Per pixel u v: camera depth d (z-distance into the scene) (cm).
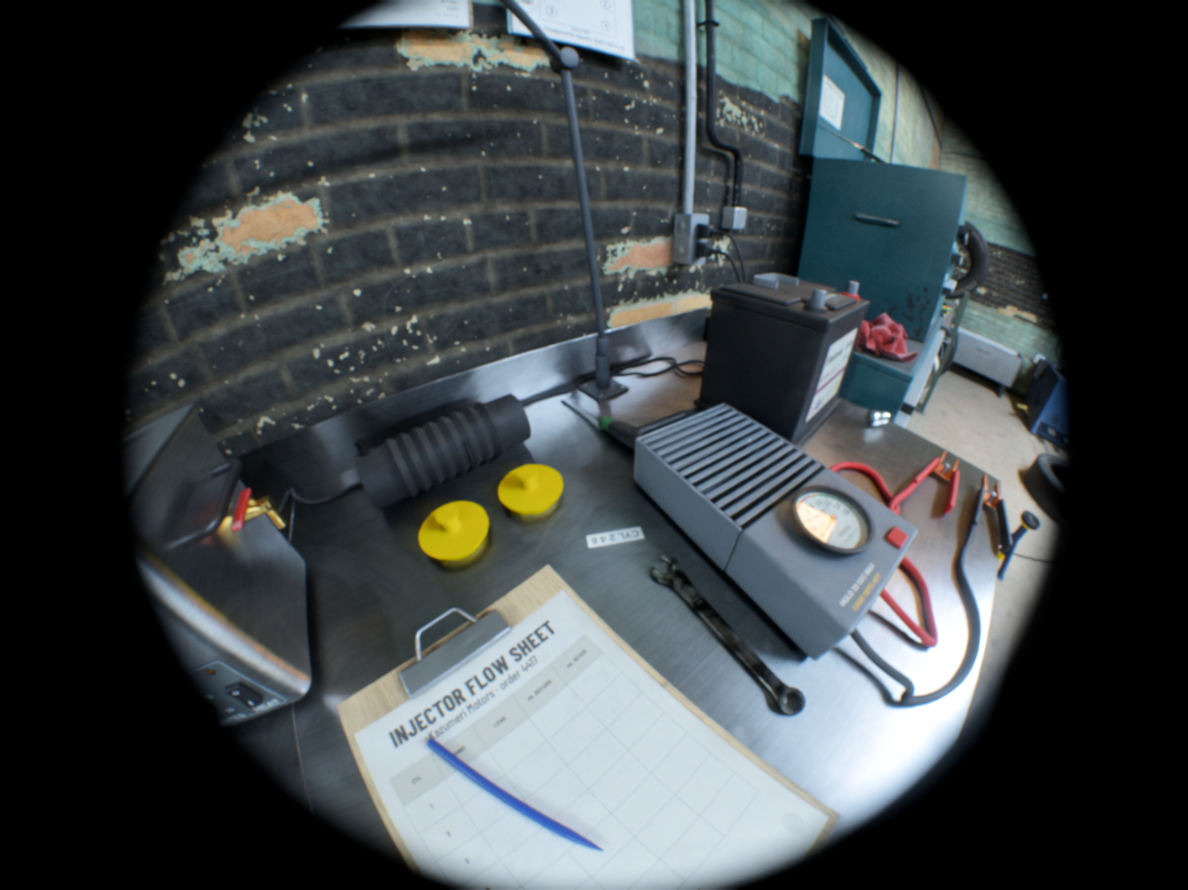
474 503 36.7
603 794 15.8
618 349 66.2
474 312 49.5
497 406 43.2
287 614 21.2
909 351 63.0
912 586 25.6
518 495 37.6
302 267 32.5
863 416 51.8
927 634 20.4
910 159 145.5
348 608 26.9
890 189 59.9
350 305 38.5
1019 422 195.2
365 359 42.7
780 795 14.3
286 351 35.5
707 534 30.3
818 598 20.4
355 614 26.5
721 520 27.9
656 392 60.2
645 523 35.9
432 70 29.1
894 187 58.9
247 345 31.6
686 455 43.4
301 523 35.5
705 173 62.3
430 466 37.2
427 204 38.1
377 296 40.1
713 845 12.4
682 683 22.2
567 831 13.5
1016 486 136.3
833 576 21.6
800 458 34.4
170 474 13.2
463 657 23.2
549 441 48.9
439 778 16.1
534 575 30.6
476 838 13.0
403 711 19.7
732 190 68.7
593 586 29.9
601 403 57.6
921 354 62.6
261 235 27.6
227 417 32.9
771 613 25.0
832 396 50.5
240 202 24.2
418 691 20.6
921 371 66.3
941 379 264.7
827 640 19.9
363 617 26.3
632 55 38.8
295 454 38.3
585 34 33.6
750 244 81.9
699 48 45.3
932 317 64.5
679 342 76.6
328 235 33.0
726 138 60.4
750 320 41.3
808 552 23.6
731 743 17.9
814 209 79.3
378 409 43.6
